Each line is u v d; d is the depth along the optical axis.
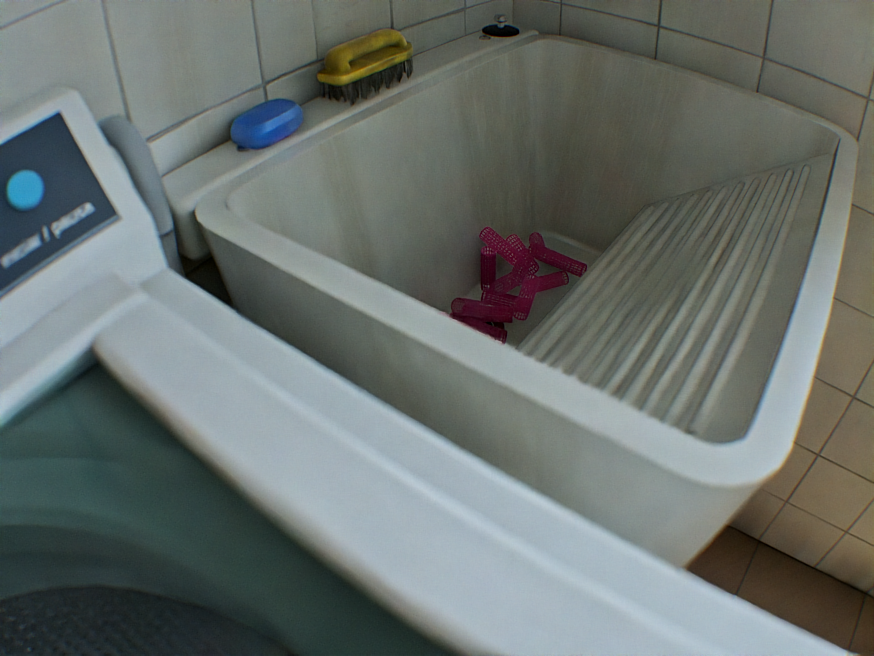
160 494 0.271
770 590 1.061
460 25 0.796
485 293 0.834
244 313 0.523
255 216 0.531
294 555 0.249
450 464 0.270
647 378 0.447
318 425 0.258
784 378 0.330
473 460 0.278
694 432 0.359
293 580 0.242
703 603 0.212
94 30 0.412
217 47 0.521
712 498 0.293
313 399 0.300
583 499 0.362
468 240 0.821
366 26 0.662
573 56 0.794
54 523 0.265
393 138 0.639
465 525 0.221
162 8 0.454
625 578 0.225
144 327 0.305
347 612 0.231
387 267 0.705
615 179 0.851
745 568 1.107
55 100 0.335
